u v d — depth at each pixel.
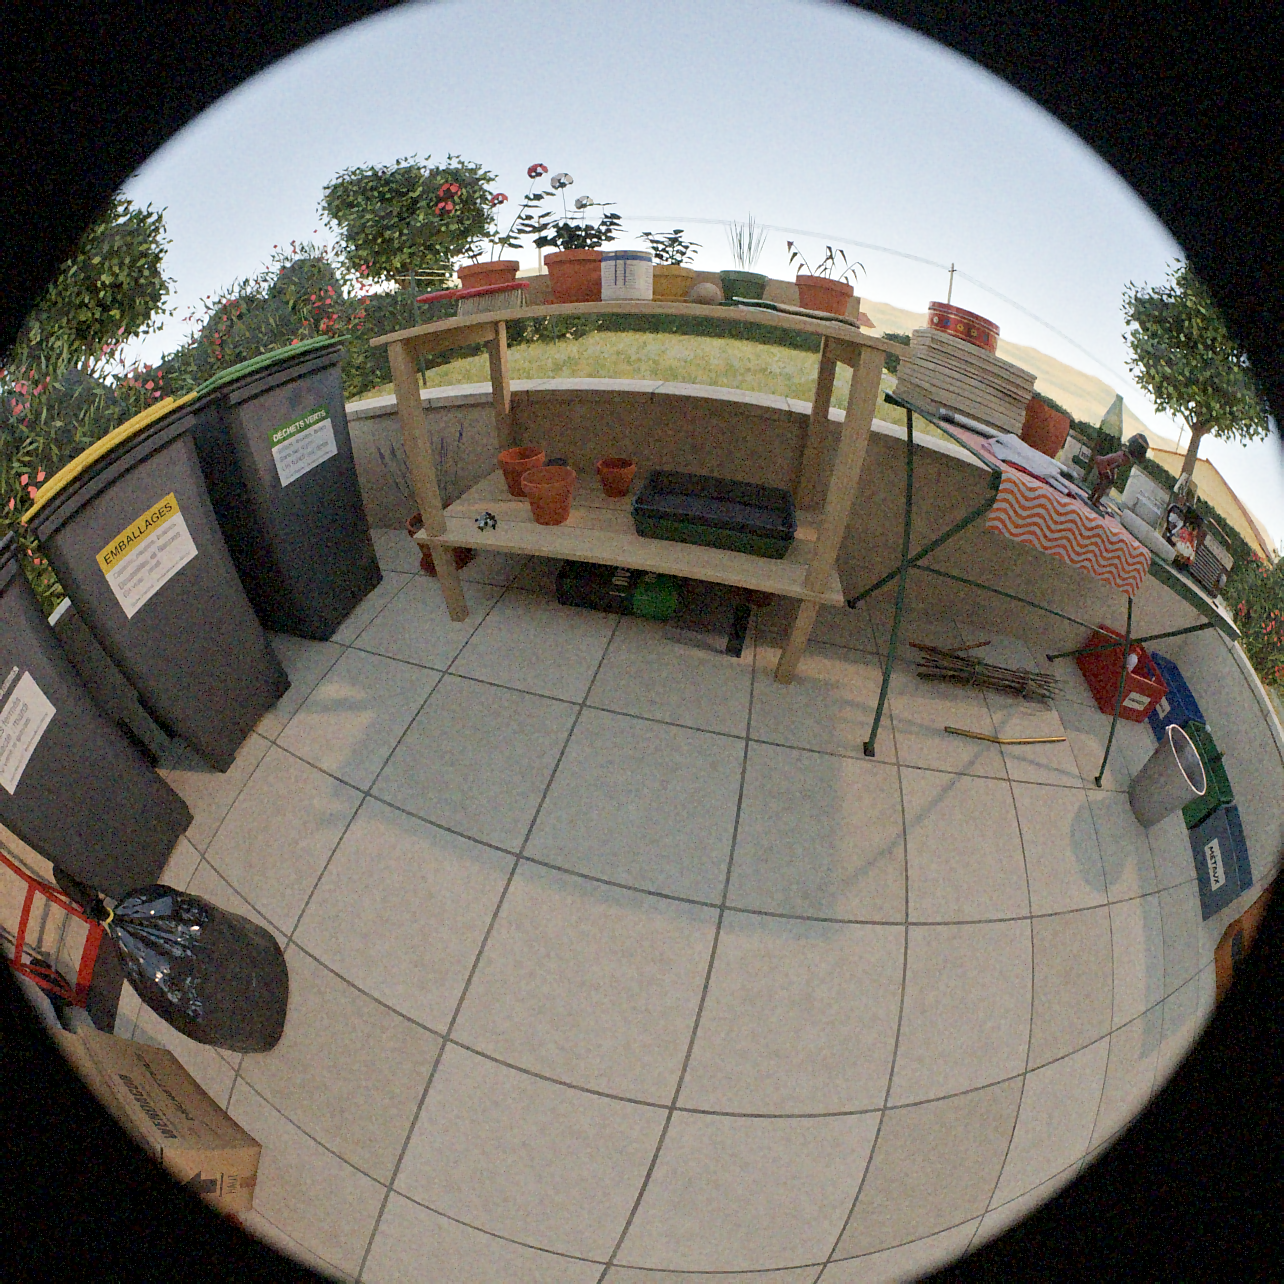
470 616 1.289
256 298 1.817
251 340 1.966
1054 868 0.624
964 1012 0.457
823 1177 0.272
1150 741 0.815
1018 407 0.602
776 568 0.948
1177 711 0.698
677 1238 0.206
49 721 0.267
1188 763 0.488
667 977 0.610
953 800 0.818
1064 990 0.388
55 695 0.288
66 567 0.289
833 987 0.566
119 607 0.451
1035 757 0.871
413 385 0.781
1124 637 0.970
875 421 1.095
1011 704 1.020
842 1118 0.365
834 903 0.687
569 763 0.932
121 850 0.433
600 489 1.249
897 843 0.762
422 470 0.918
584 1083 0.464
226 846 0.682
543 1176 0.315
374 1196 0.196
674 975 0.612
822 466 1.129
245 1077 0.299
